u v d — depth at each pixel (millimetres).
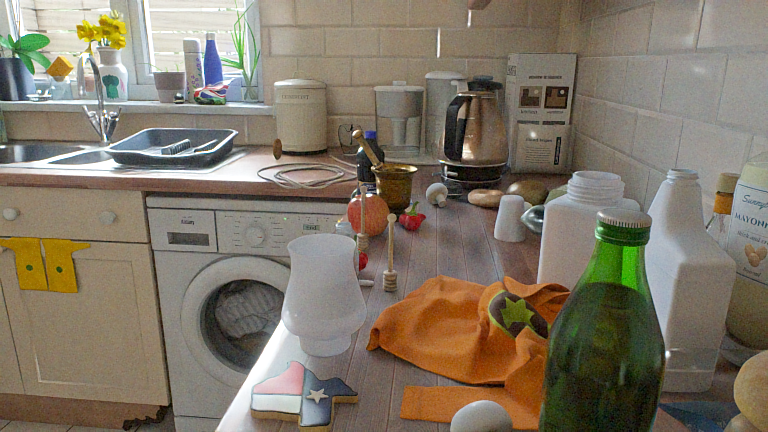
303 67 1886
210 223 1486
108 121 1911
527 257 864
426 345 584
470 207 1155
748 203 528
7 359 1697
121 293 1585
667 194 512
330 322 533
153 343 1618
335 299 534
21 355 1687
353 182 1395
